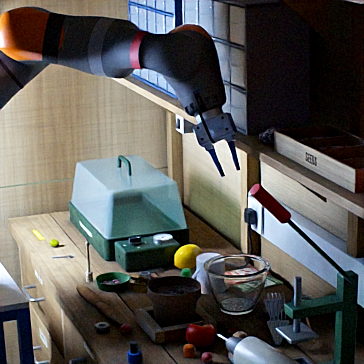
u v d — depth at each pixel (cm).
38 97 321.8
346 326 208.1
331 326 239.5
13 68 244.1
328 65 238.0
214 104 223.7
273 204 191.9
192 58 219.1
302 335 204.0
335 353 211.8
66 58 231.8
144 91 290.8
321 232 246.3
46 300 296.1
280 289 262.6
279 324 228.3
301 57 235.2
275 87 234.9
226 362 223.1
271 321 228.1
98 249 290.4
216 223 318.2
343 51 230.5
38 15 231.4
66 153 329.9
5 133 321.1
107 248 283.8
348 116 232.2
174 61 219.4
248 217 273.9
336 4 230.5
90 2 319.6
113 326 243.0
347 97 231.5
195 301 237.6
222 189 310.1
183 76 220.3
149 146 339.1
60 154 329.2
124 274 269.4
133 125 335.3
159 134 339.3
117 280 268.4
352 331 209.0
